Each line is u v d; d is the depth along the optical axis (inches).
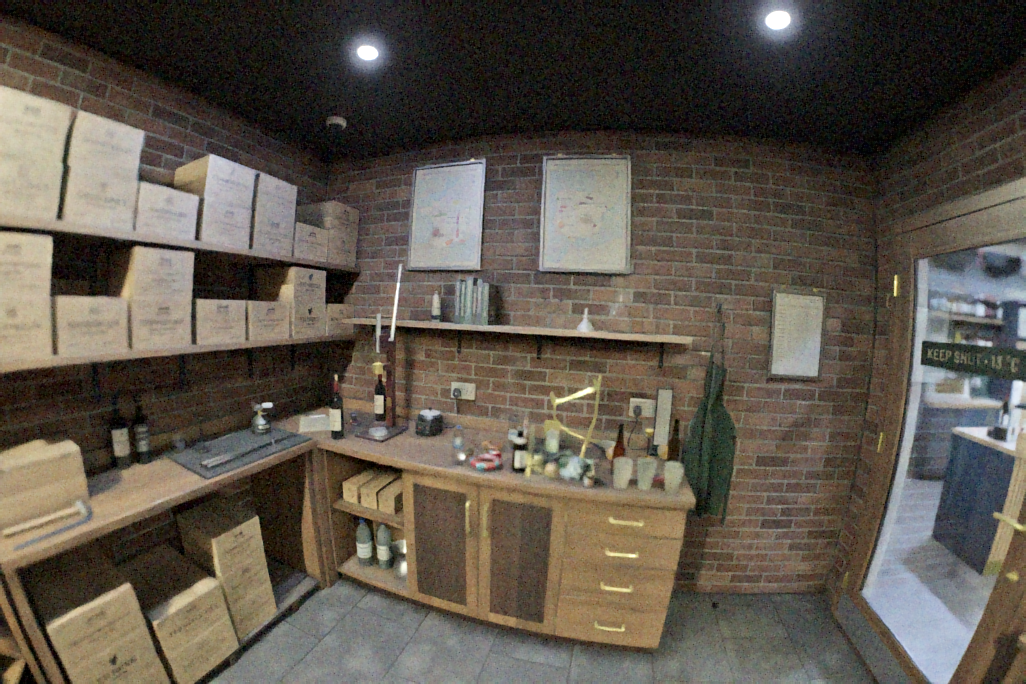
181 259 46.35
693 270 73.86
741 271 71.29
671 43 45.60
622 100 63.85
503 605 63.20
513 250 83.24
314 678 47.99
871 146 57.70
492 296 80.23
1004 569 22.54
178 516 49.98
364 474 82.17
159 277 42.88
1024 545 20.52
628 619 57.51
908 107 41.45
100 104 34.90
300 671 48.61
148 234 39.78
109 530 29.26
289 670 48.13
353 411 94.00
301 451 66.28
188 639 38.06
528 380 83.97
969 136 32.63
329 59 50.85
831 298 66.17
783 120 59.14
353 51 49.65
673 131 72.99
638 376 78.08
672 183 73.80
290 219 69.14
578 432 81.01
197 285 60.49
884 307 60.35
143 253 39.82
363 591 73.49
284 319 70.22
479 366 86.65
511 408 85.44
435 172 86.55
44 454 26.47
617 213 76.72
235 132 63.51
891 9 25.71
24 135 20.15
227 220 54.19
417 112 71.75
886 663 38.46
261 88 55.69
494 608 63.72
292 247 71.41
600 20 43.10
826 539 67.88
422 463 64.93
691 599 74.15
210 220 50.72
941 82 32.37
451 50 51.48
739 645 57.97
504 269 84.13
